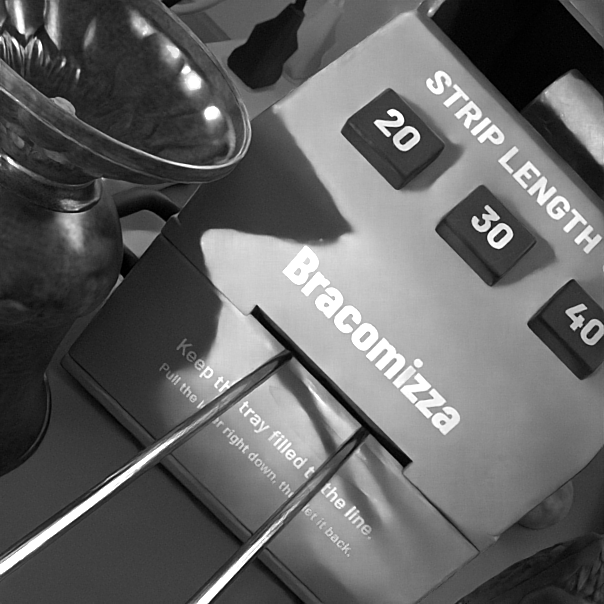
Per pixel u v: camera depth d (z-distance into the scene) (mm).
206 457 375
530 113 439
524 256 346
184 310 354
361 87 340
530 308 341
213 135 308
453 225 329
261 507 376
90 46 309
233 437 368
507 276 341
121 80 312
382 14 667
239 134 304
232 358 355
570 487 527
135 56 314
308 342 344
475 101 357
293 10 533
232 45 568
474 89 359
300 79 600
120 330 365
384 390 342
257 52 540
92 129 248
